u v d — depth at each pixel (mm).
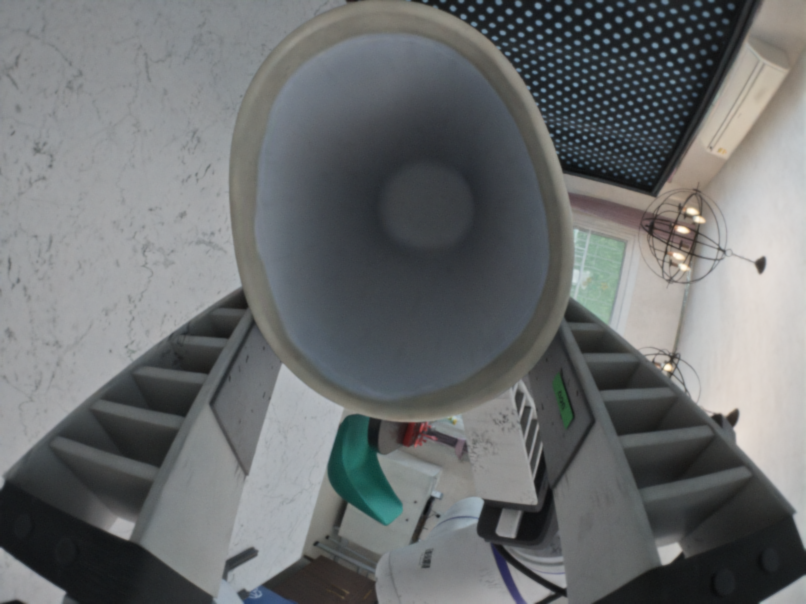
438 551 312
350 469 2397
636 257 3542
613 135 762
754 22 1178
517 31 556
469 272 146
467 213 172
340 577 2919
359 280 136
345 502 3817
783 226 1621
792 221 1510
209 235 503
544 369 89
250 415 80
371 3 65
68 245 311
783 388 1357
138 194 379
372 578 3630
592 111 700
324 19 66
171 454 52
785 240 1587
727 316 2316
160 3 300
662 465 60
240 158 75
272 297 87
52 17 196
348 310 117
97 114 295
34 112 227
